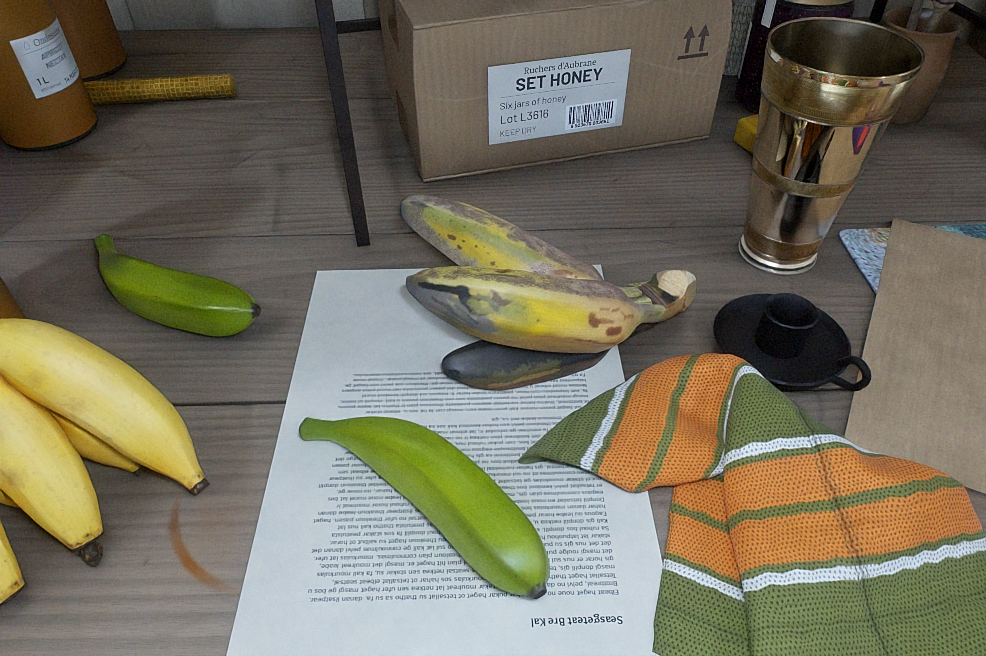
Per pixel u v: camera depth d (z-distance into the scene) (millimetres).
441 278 401
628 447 394
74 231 579
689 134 664
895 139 670
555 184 621
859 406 440
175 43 842
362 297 517
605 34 576
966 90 739
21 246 566
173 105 731
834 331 480
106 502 398
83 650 340
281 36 853
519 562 330
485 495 352
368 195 612
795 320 474
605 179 626
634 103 626
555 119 615
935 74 653
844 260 544
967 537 367
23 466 343
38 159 658
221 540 381
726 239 564
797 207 487
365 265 545
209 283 468
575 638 342
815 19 474
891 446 418
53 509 351
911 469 367
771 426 387
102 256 522
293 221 586
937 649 333
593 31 572
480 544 336
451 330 492
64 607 356
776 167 477
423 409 443
